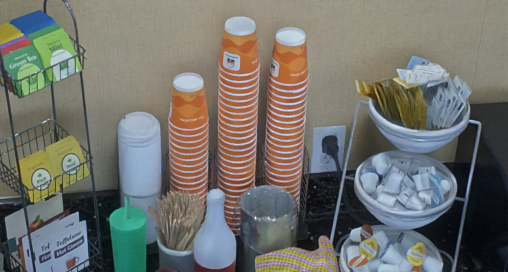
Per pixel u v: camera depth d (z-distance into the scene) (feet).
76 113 7.055
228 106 6.825
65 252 6.995
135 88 7.021
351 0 6.913
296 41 6.689
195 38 6.879
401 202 6.847
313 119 7.415
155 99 7.097
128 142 6.841
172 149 6.995
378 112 7.175
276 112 6.931
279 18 6.900
